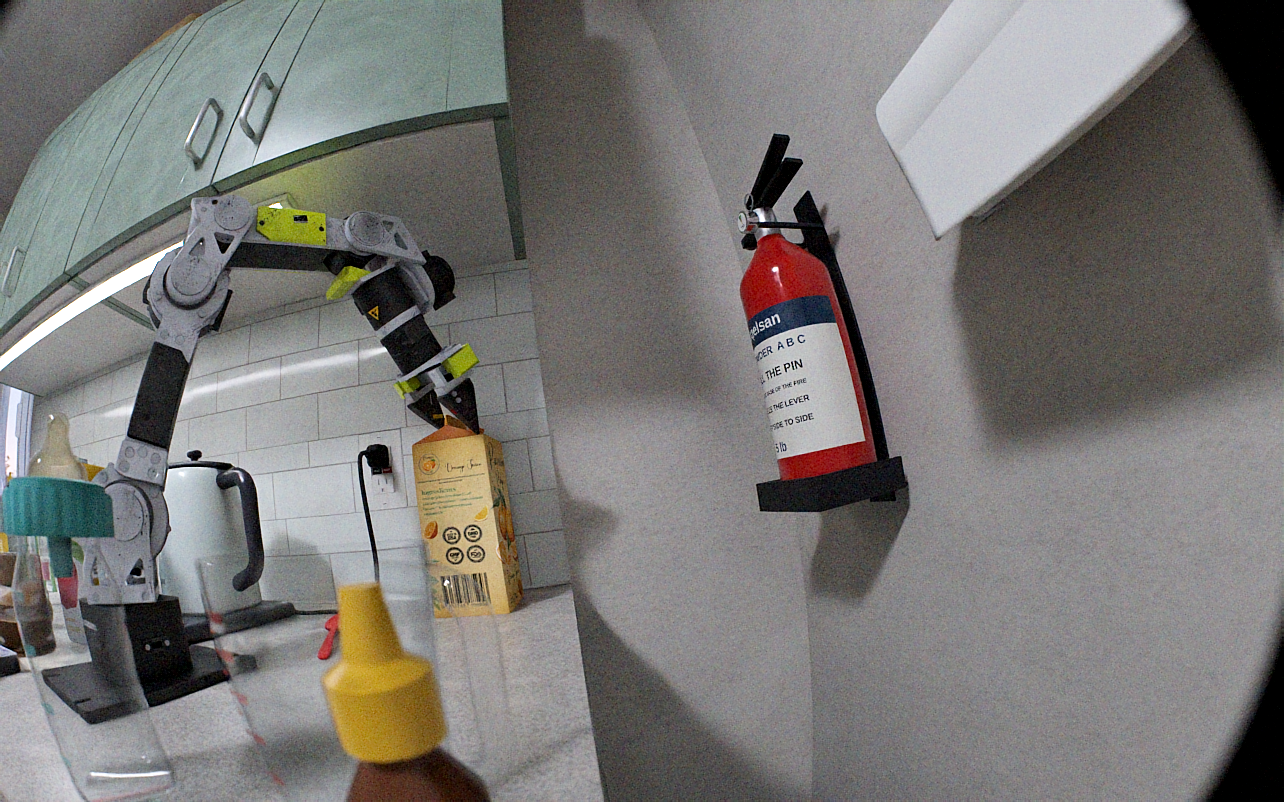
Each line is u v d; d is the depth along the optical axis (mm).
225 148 345
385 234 431
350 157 384
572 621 398
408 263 466
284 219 342
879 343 412
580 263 692
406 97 365
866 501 465
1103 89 53
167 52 392
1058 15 52
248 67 374
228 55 384
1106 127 97
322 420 614
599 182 724
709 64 621
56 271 300
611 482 635
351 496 599
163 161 342
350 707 64
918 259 330
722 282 705
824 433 391
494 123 392
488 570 466
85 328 438
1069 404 193
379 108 361
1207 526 65
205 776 104
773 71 458
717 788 555
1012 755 196
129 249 350
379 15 400
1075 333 180
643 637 598
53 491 75
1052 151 121
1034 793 150
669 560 621
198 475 397
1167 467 106
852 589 497
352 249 407
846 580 511
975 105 130
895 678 395
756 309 445
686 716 579
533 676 267
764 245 457
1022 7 68
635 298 687
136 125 352
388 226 523
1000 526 266
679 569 619
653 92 782
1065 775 126
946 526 334
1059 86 76
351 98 366
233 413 602
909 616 383
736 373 678
